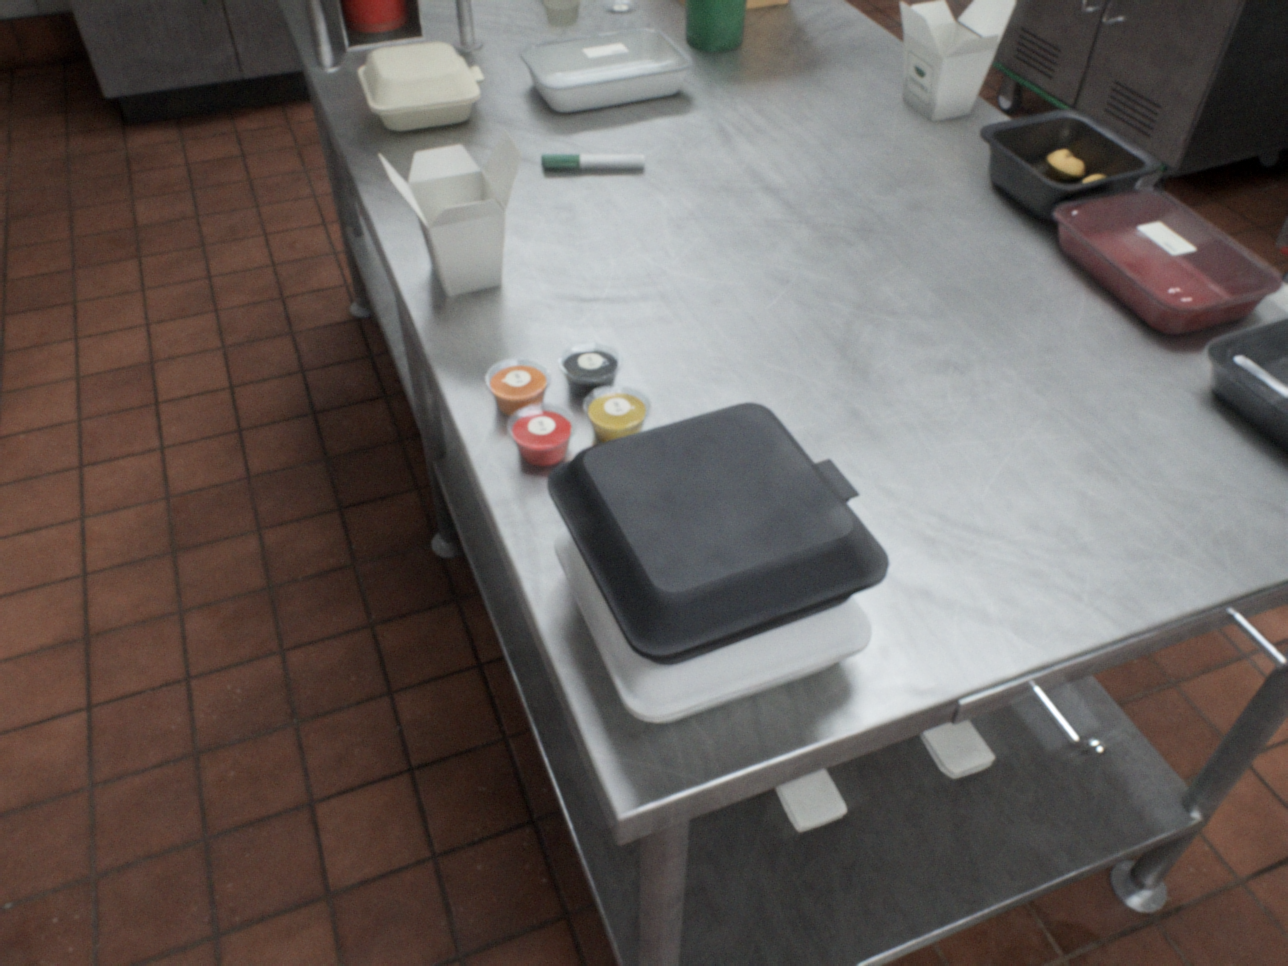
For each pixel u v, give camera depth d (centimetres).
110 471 221.8
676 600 69.0
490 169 117.4
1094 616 86.6
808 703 80.4
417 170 117.4
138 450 226.4
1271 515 94.9
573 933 153.7
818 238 127.6
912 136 146.5
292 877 159.5
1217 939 154.2
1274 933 154.9
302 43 167.3
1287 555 91.5
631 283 120.5
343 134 145.7
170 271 275.1
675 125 148.5
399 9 165.8
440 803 168.2
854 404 105.5
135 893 157.8
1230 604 88.4
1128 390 107.4
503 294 118.8
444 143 144.2
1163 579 89.5
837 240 127.3
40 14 354.0
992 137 132.9
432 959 151.1
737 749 77.5
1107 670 187.5
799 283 120.8
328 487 218.8
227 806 167.7
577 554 83.5
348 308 264.1
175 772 172.0
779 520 73.8
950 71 144.1
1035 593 88.3
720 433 80.3
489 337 113.1
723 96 155.2
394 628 192.9
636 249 125.6
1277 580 89.6
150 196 302.0
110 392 240.1
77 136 326.9
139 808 167.5
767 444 79.5
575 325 114.7
